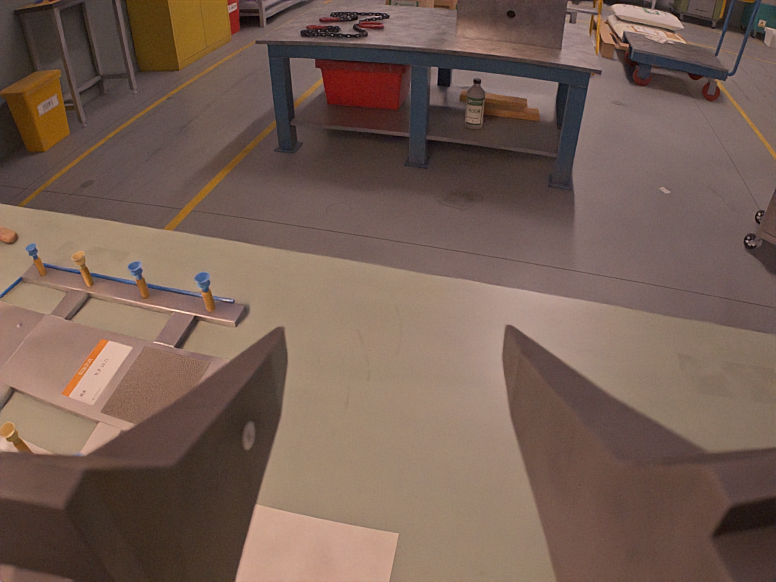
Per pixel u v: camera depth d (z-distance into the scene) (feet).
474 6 7.199
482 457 1.573
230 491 0.300
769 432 1.551
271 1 16.747
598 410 0.277
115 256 2.375
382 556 1.332
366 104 9.021
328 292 2.165
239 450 0.313
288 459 1.574
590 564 0.253
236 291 2.174
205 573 0.263
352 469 1.549
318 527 1.399
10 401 1.693
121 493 0.190
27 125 9.198
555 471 0.303
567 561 0.283
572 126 7.346
